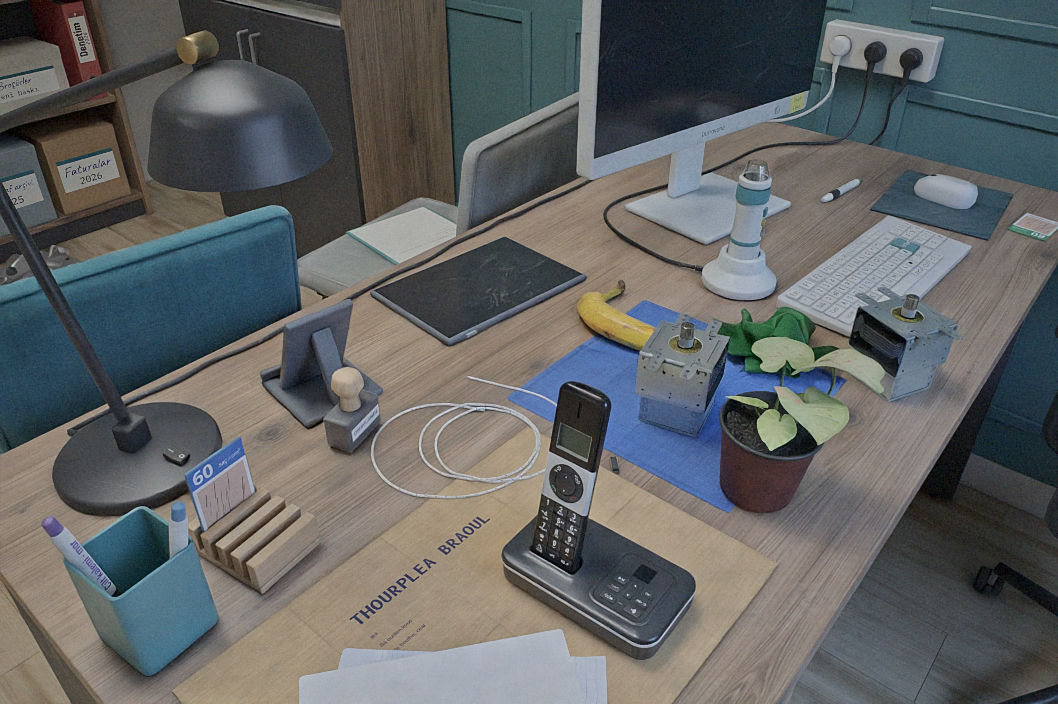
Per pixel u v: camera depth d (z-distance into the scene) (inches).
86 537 29.17
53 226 111.15
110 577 25.24
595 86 42.55
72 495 30.14
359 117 86.33
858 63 62.96
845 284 43.83
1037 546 67.90
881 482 32.02
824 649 59.48
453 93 95.63
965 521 70.31
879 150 63.33
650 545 29.05
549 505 26.14
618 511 30.44
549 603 26.44
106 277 39.68
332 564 28.32
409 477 32.04
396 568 28.05
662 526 29.82
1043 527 69.73
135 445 31.67
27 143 106.15
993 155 60.93
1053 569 65.81
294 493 31.21
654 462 32.86
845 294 43.19
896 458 33.22
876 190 56.62
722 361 34.42
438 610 26.61
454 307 42.07
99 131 111.63
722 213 52.00
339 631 25.87
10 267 84.70
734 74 49.78
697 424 33.75
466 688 24.20
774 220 52.24
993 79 58.70
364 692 24.04
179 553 23.80
